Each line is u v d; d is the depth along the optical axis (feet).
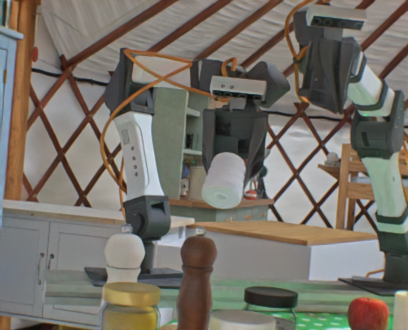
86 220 8.566
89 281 4.347
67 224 8.721
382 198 4.757
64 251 8.740
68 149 13.414
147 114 4.665
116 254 2.676
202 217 11.539
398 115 4.491
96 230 8.614
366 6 13.750
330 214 18.087
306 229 10.480
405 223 4.833
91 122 13.940
